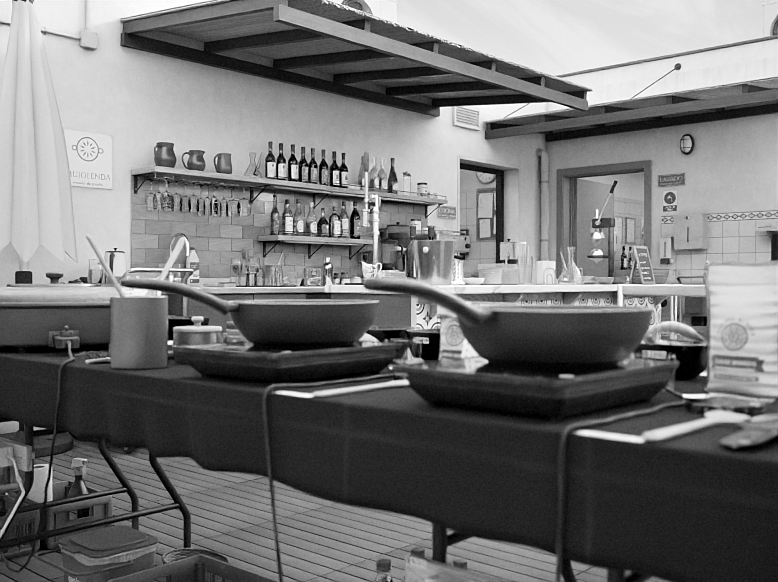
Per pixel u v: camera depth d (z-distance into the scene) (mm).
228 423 1535
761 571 911
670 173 8299
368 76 6590
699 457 953
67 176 4809
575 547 1057
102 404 1837
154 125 5646
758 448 970
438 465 1207
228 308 1628
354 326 1651
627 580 1232
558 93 6447
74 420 1910
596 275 9572
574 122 7705
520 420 1166
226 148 6081
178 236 5776
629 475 1011
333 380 1634
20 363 2087
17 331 2219
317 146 6733
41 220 4610
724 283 1443
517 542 1121
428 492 1224
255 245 6266
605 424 1129
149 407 1704
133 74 5528
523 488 1113
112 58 5417
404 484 1256
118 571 2317
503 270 4582
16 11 4648
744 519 921
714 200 8012
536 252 9090
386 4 8403
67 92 5197
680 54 8195
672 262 8244
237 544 3050
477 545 3038
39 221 4608
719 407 1205
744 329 1384
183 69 5809
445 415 1209
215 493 3781
